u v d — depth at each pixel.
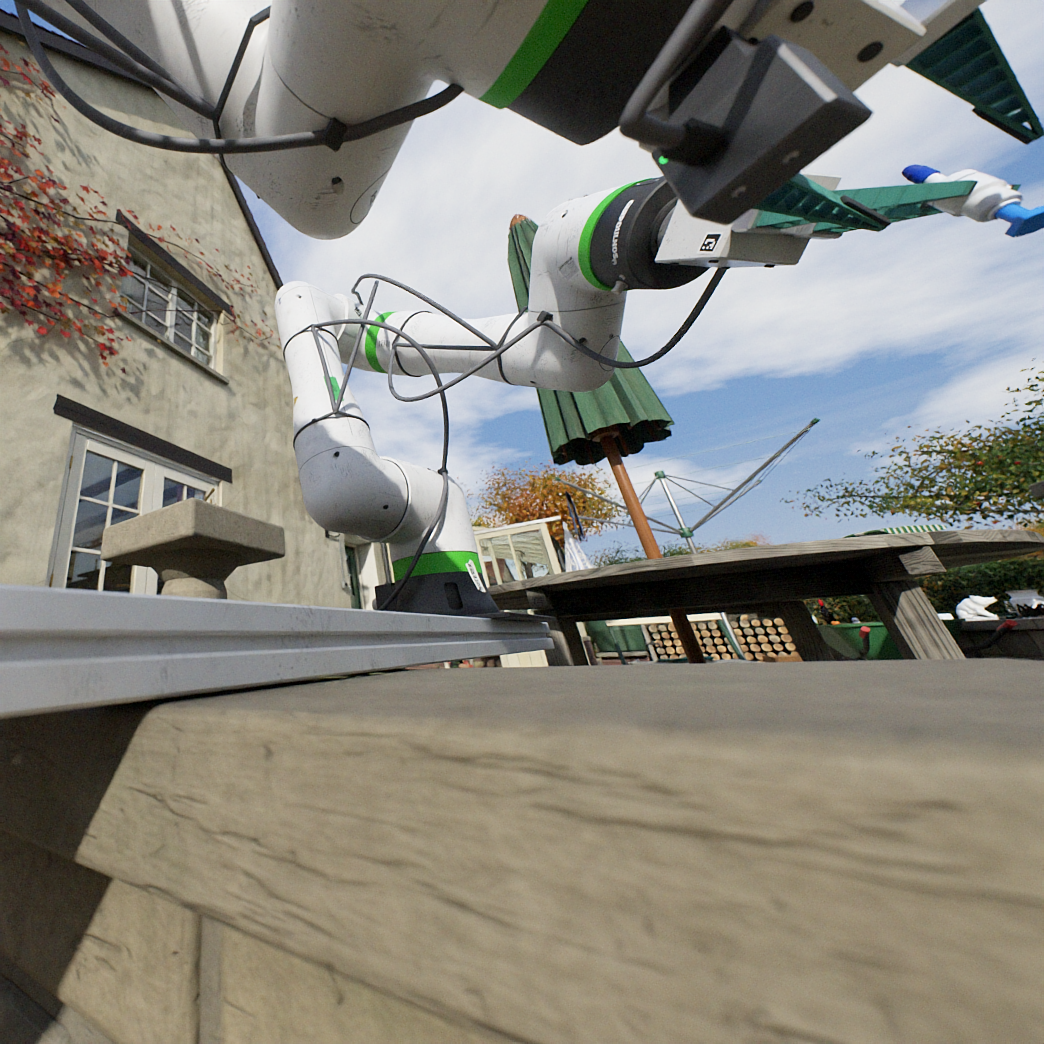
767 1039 0.065
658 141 0.157
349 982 0.125
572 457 1.626
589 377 0.531
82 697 0.148
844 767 0.069
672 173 0.178
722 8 0.166
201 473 3.620
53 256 2.981
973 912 0.059
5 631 0.137
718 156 0.163
